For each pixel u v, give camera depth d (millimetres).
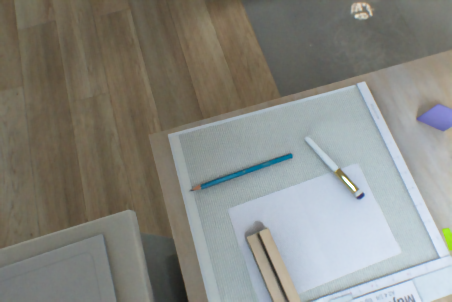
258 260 415
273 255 410
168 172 484
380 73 543
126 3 1523
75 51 1433
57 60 1416
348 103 516
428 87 535
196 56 1427
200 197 464
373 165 482
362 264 435
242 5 1522
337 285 427
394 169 480
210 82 1384
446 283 424
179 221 461
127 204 1210
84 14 1501
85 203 1210
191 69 1405
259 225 451
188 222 460
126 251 437
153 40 1454
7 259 433
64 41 1450
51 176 1244
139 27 1477
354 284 427
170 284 607
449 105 524
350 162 484
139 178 1243
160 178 481
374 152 488
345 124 503
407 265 435
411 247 443
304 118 506
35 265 425
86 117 1326
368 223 453
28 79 1384
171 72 1399
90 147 1283
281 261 407
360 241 445
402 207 461
